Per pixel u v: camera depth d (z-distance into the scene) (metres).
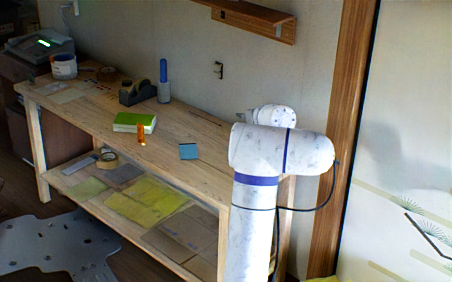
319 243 2.730
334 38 2.266
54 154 3.573
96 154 3.605
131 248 3.182
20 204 3.492
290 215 2.739
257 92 2.651
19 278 2.967
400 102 2.212
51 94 3.056
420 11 2.030
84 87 3.135
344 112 2.361
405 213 2.381
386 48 2.171
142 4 2.977
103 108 2.936
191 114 2.904
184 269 2.757
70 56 3.235
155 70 3.100
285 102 2.558
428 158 2.217
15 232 3.227
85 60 3.487
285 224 2.736
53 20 3.612
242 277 1.542
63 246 3.120
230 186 2.382
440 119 2.126
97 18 3.288
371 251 2.579
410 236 2.406
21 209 3.451
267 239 1.547
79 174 3.414
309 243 2.776
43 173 3.414
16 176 3.742
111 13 3.183
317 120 2.472
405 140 2.257
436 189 2.242
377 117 2.306
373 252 2.573
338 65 2.299
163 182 3.365
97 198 3.218
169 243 2.897
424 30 2.045
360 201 2.519
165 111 2.925
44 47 3.359
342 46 2.255
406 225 2.399
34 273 3.000
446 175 2.191
